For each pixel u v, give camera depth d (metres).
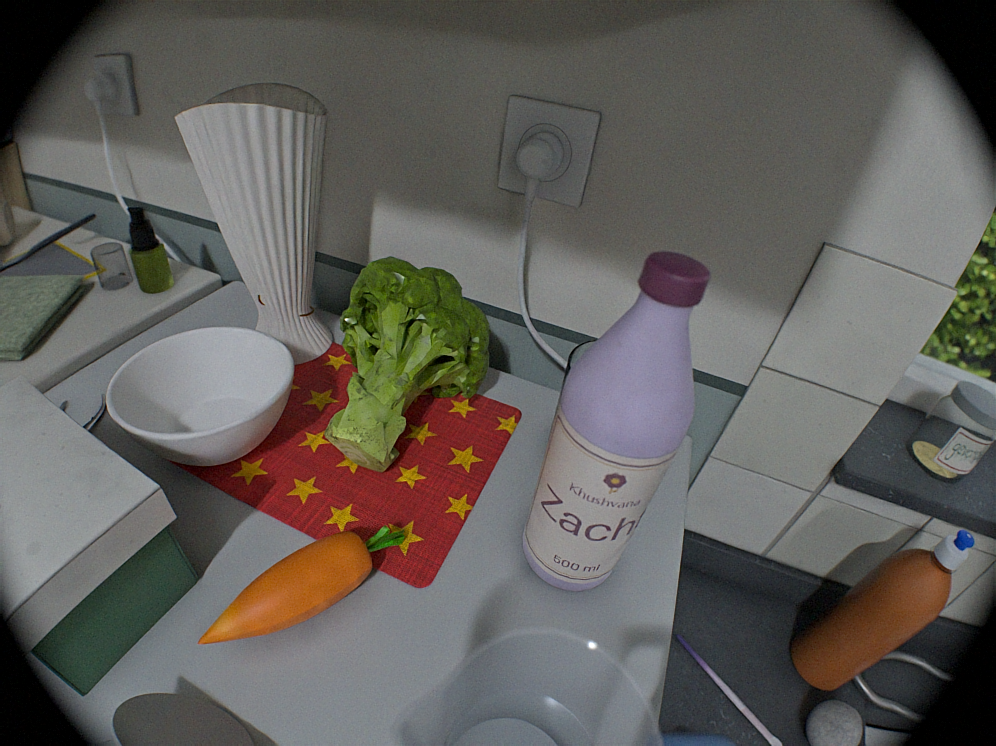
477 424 0.450
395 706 0.261
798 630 0.577
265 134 0.339
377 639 0.290
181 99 0.543
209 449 0.326
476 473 0.403
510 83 0.408
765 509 0.549
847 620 0.466
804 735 0.472
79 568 0.207
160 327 0.509
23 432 0.250
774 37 0.317
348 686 0.266
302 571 0.276
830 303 0.400
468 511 0.373
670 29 0.341
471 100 0.428
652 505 0.402
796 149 0.353
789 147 0.355
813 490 0.510
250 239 0.396
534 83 0.401
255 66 0.484
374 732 0.248
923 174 0.323
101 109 0.553
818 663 0.500
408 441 0.422
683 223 0.420
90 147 0.653
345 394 0.460
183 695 0.236
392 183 0.506
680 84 0.360
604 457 0.246
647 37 0.350
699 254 0.429
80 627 0.218
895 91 0.302
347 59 0.446
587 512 0.274
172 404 0.392
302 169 0.378
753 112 0.351
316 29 0.439
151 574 0.259
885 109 0.312
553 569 0.319
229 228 0.394
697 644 0.554
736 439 0.513
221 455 0.340
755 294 0.429
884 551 0.516
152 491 0.238
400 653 0.285
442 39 0.406
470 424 0.449
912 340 0.387
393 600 0.311
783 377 0.454
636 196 0.422
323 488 0.372
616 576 0.346
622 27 0.352
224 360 0.418
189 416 0.397
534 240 0.482
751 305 0.436
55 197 0.760
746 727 0.479
